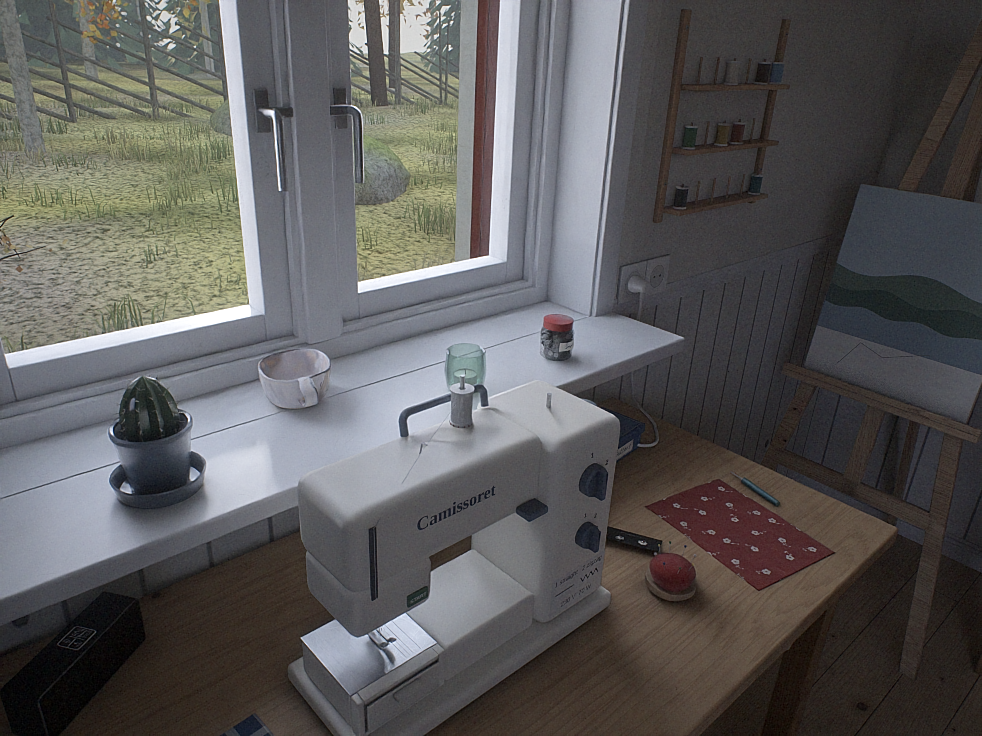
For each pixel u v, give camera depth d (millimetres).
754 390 2163
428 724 805
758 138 1704
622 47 1285
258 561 1070
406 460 773
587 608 970
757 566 1106
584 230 1446
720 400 2033
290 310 1199
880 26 1925
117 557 768
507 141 1412
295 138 1073
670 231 1590
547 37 1345
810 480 2651
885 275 1816
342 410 1080
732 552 1134
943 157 2101
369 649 820
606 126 1345
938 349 1748
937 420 1732
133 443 808
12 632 913
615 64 1299
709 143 1577
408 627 852
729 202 1618
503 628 889
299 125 1069
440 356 1276
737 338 1975
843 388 1881
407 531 728
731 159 1657
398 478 742
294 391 1046
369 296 1296
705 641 963
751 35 1547
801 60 1716
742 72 1571
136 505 836
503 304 1488
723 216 1716
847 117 1973
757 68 1572
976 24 1967
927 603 1841
